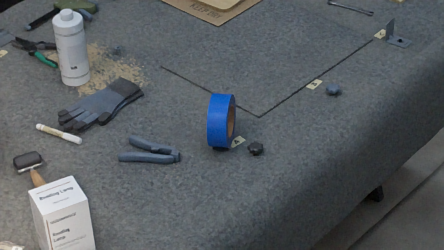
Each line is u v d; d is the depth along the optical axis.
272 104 2.568
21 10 3.015
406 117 2.677
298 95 2.605
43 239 2.102
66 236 2.083
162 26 2.909
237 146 2.441
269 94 2.604
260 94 2.606
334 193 2.491
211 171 2.367
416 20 2.885
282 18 2.911
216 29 2.885
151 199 2.294
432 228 3.337
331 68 2.699
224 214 2.241
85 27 2.920
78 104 2.571
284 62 2.723
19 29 2.925
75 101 2.619
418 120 2.752
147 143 2.427
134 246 2.171
